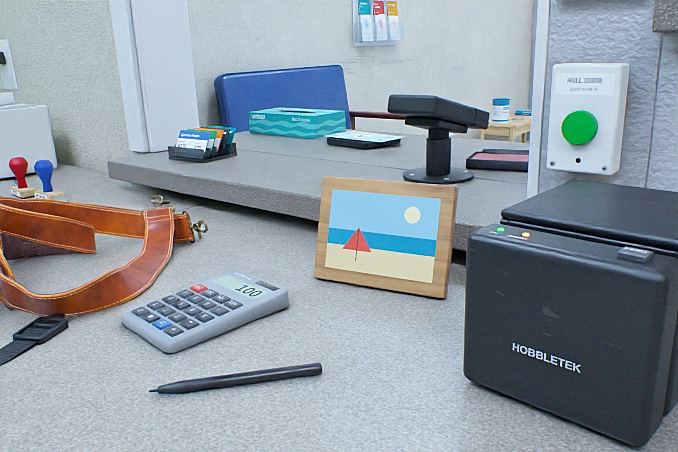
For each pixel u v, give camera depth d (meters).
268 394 0.484
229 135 1.192
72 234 0.775
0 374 0.529
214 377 0.492
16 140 1.347
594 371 0.403
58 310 0.630
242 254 0.810
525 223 0.471
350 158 1.122
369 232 0.679
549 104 0.710
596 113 0.637
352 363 0.526
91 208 0.855
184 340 0.557
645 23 0.626
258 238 0.875
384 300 0.651
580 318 0.401
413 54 3.698
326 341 0.566
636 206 0.476
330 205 0.702
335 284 0.699
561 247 0.408
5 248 0.798
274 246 0.838
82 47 1.330
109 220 0.863
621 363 0.388
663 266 0.370
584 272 0.391
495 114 4.258
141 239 0.890
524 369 0.440
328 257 0.702
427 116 0.858
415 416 0.449
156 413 0.464
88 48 1.316
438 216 0.643
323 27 3.050
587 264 0.389
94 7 1.262
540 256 0.411
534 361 0.433
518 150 1.095
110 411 0.469
